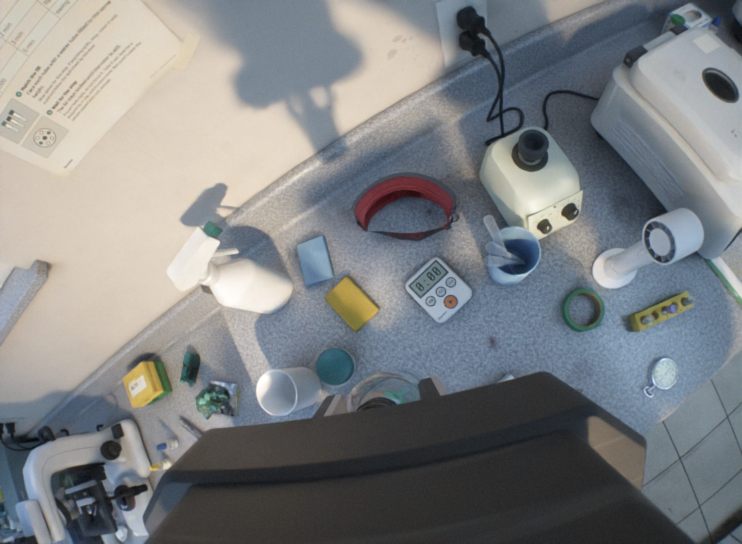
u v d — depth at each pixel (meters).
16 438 0.806
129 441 0.740
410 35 0.398
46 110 0.233
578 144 0.513
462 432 0.060
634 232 0.463
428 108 0.524
